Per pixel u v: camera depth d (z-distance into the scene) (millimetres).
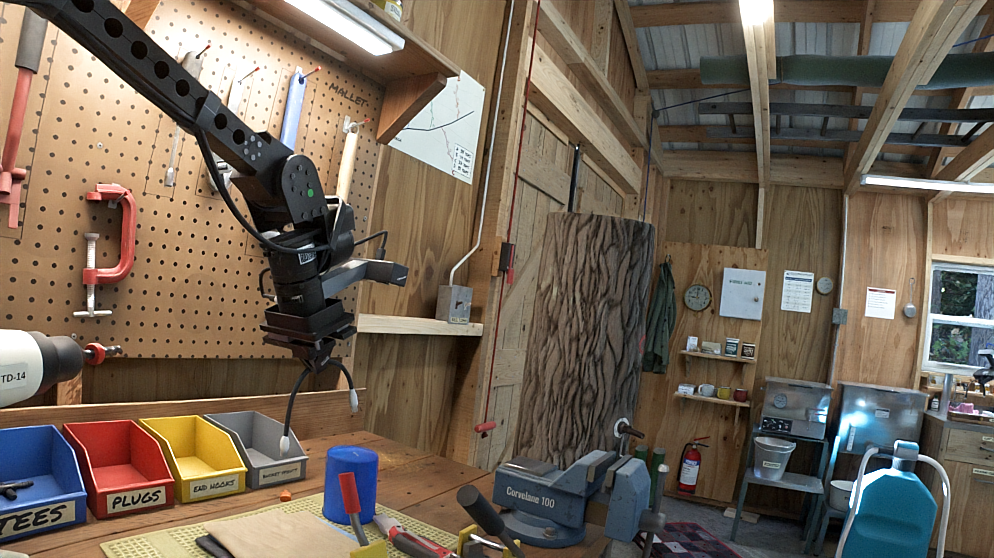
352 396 662
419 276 1452
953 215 2706
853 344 3023
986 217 2598
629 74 3043
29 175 506
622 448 1017
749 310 3198
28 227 513
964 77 1615
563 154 2274
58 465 521
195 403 772
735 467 3261
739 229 3474
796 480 2629
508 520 714
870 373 2946
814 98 2812
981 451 2072
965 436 2119
